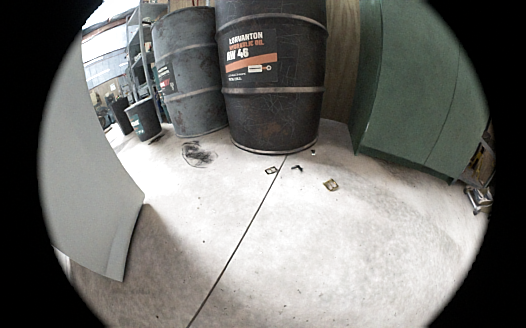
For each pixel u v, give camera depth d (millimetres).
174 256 280
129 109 685
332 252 292
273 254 307
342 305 169
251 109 524
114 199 237
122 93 3104
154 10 479
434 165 360
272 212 411
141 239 296
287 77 424
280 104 491
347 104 828
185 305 172
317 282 234
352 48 557
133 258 233
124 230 245
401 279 159
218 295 213
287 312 181
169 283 211
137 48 817
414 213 310
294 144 629
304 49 361
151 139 931
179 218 386
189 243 321
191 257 287
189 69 575
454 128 196
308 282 238
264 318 171
